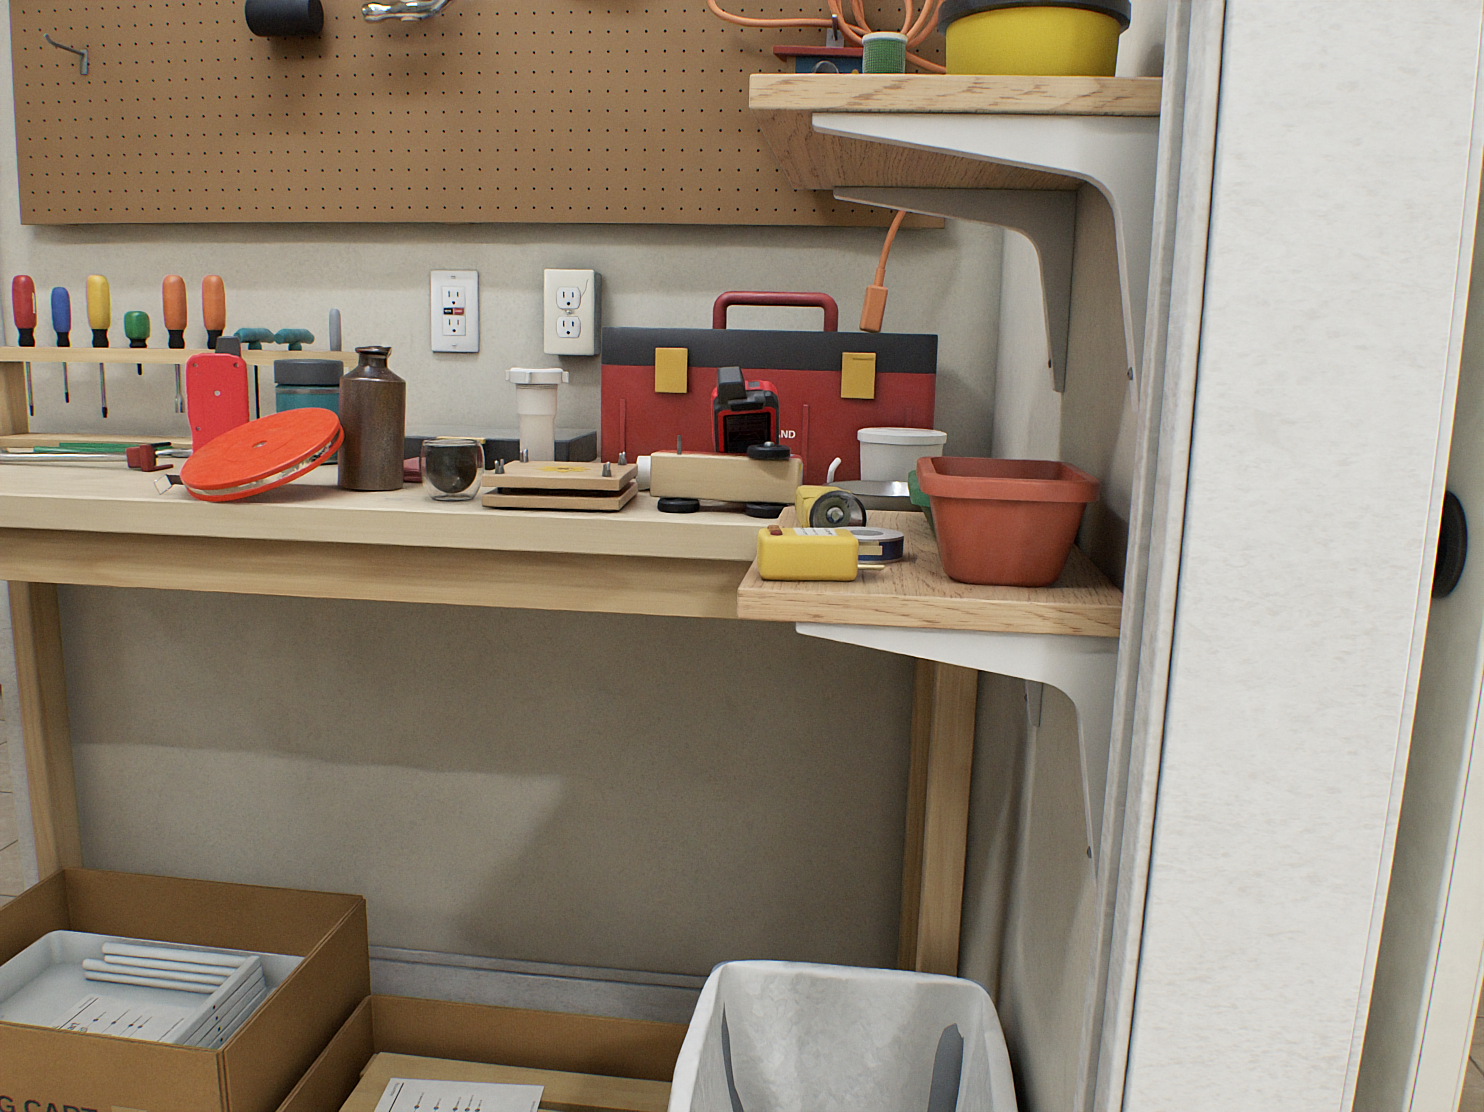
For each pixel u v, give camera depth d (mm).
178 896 1759
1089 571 792
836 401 1366
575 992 1814
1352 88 542
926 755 1598
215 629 1788
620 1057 1662
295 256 1666
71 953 1698
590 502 1131
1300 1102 638
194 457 1211
